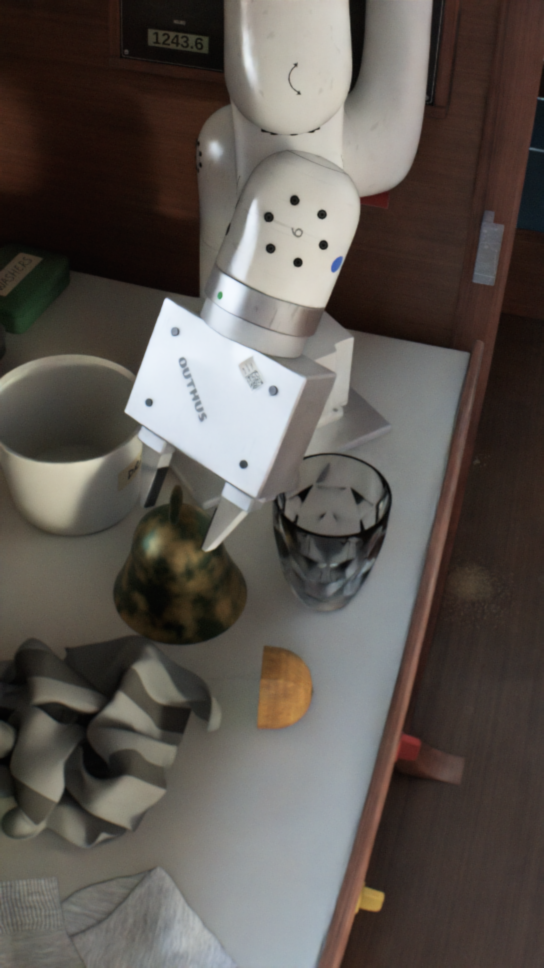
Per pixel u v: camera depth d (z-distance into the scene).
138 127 0.993
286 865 0.495
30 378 0.768
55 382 0.783
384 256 0.988
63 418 0.797
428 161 0.931
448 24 0.828
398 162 0.759
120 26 0.906
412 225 0.965
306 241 0.596
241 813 0.526
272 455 0.597
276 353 0.610
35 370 0.770
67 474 0.680
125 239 1.058
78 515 0.708
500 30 0.848
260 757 0.565
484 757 1.409
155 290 1.034
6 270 0.986
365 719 0.597
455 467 0.801
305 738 0.581
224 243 0.621
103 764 0.545
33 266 0.997
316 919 0.463
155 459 0.656
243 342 0.604
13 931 0.430
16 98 1.016
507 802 1.331
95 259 1.081
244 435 0.608
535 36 0.841
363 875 0.478
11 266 0.993
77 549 0.712
